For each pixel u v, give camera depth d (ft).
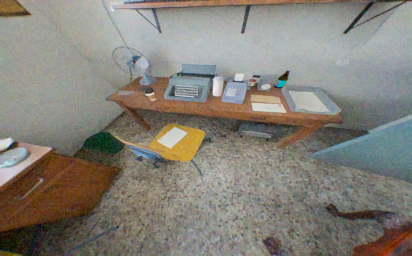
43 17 3.067
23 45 2.856
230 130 4.990
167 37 3.044
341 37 2.449
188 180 3.558
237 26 2.593
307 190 3.300
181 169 3.809
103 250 2.547
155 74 4.192
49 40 3.238
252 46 2.882
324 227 2.740
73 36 3.476
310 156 3.991
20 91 2.937
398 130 2.163
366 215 2.217
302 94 3.127
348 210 2.959
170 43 3.163
